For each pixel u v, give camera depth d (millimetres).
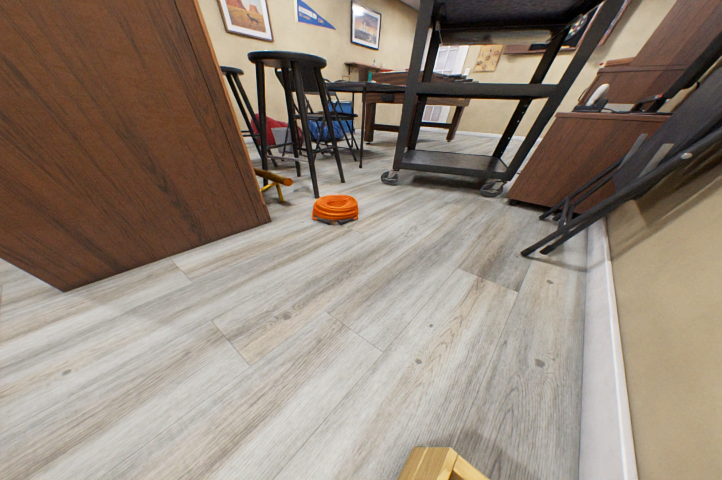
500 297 628
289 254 773
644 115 773
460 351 486
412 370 447
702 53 669
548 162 1005
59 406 378
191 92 562
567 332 536
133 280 641
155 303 572
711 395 264
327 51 2840
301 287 638
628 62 1338
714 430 243
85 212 540
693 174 592
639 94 1365
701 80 1021
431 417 381
